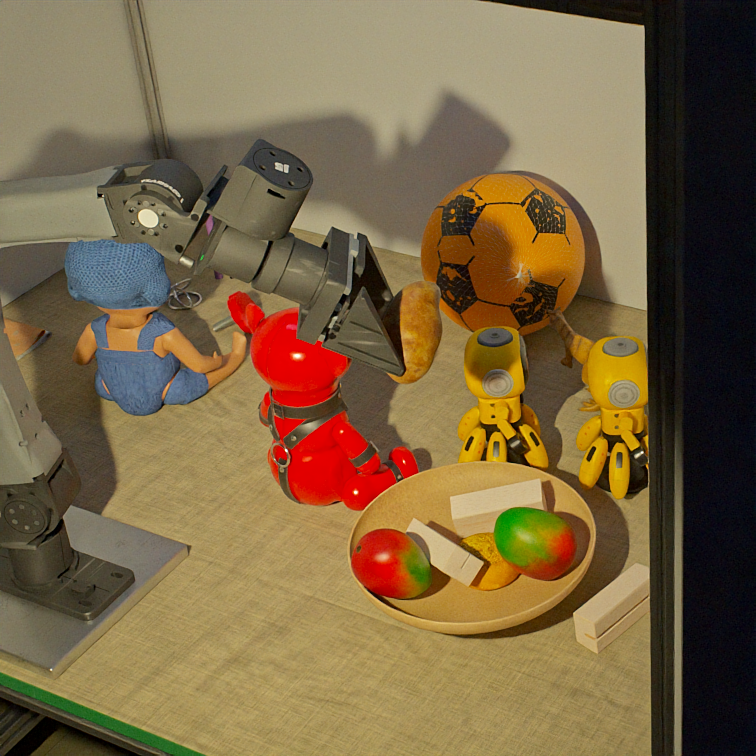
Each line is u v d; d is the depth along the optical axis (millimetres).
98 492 1800
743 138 977
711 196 946
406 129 2156
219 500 1782
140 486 1808
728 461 1097
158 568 1658
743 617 1224
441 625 1500
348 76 2157
